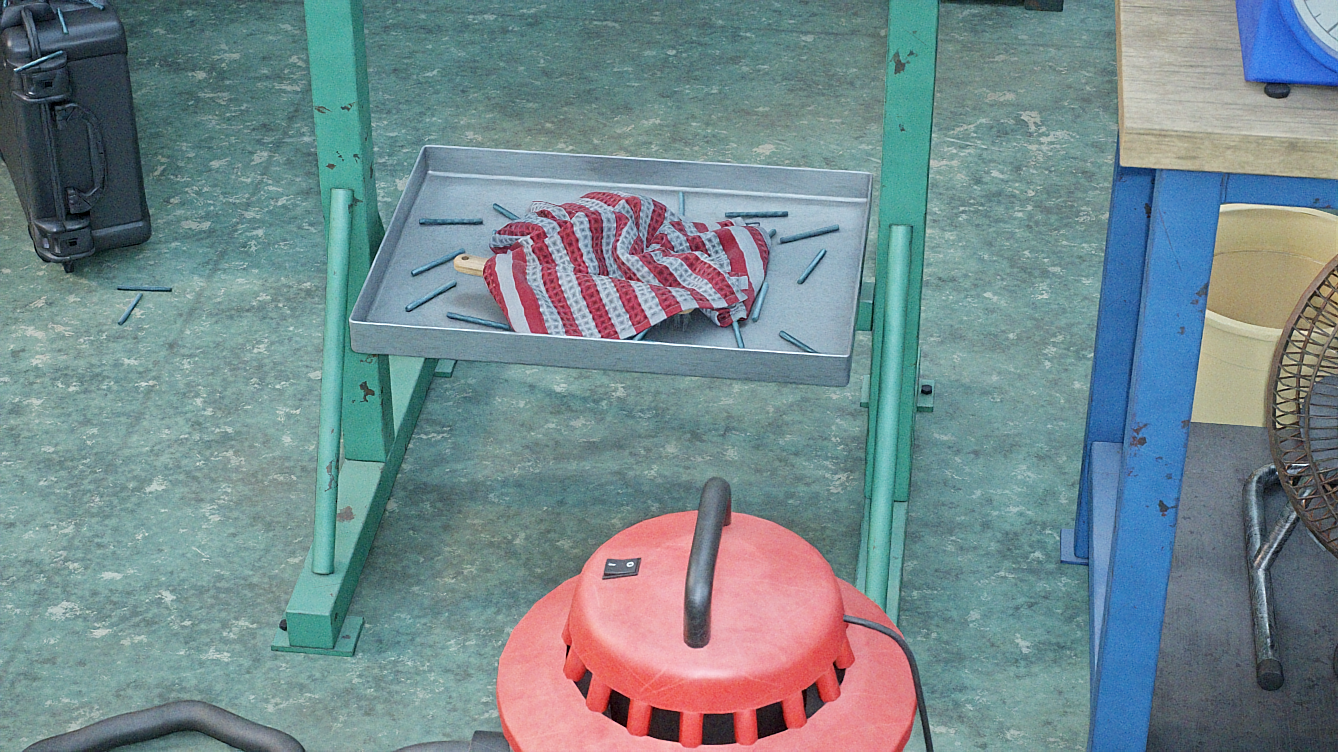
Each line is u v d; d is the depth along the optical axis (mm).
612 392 3184
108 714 2694
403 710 2699
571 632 2060
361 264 2814
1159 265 2087
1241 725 2420
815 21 4032
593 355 2641
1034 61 3918
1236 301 3098
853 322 2654
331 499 2782
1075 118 3767
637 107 3798
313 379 3210
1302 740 2402
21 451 3084
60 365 3237
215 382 3205
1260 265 3074
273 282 3398
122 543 2935
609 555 2082
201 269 3426
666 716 2037
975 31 4002
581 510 2985
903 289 2694
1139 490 2214
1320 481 2494
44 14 3254
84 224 3344
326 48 2669
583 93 3835
